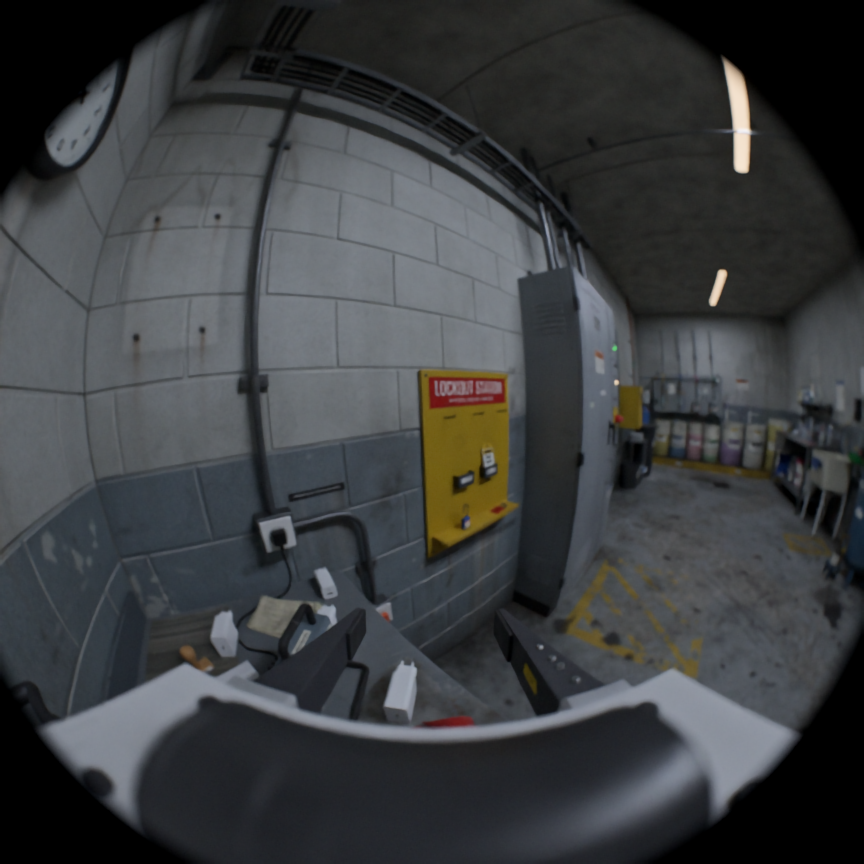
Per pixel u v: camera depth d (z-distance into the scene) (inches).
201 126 10.74
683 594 44.23
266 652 15.39
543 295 46.23
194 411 19.90
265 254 21.76
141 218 11.62
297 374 26.17
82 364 11.10
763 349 85.34
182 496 19.45
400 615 38.05
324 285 26.50
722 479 105.64
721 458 118.44
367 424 32.01
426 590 41.09
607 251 87.95
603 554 73.82
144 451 16.79
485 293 43.43
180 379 18.75
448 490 40.76
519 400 52.34
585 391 44.41
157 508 17.69
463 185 38.08
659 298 124.51
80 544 8.56
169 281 16.04
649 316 161.42
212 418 21.12
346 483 31.08
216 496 21.75
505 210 46.63
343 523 31.02
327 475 29.36
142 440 16.60
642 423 145.66
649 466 135.10
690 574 49.93
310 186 22.68
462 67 18.56
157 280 15.16
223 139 13.61
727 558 47.44
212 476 21.44
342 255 27.15
